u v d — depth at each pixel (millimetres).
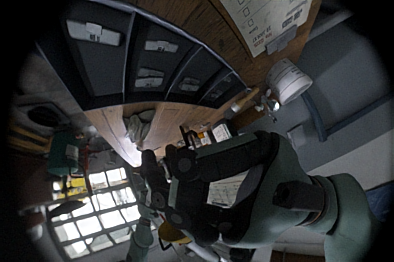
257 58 59
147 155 85
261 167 52
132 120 100
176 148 266
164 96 97
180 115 205
